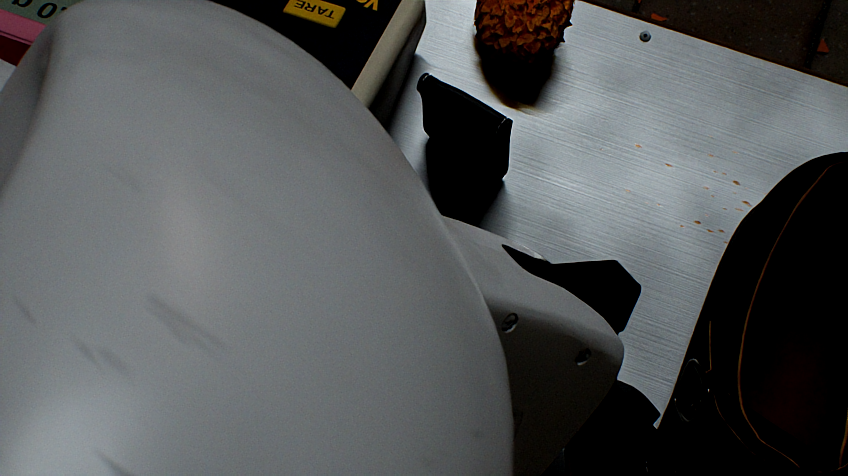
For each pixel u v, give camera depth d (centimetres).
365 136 21.5
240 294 15.2
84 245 15.1
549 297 40.2
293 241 16.3
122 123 16.8
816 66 157.4
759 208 59.4
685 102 67.9
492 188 66.9
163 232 15.5
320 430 14.7
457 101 61.5
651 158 67.0
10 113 22.1
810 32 158.8
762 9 159.9
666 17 160.1
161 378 14.2
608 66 68.7
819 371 60.8
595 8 69.7
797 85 67.9
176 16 21.6
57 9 62.7
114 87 17.6
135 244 15.2
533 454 42.5
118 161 16.2
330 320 15.7
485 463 17.0
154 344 14.4
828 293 61.6
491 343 18.9
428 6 70.1
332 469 14.6
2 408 13.7
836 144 66.9
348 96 23.5
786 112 67.5
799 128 67.2
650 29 69.2
